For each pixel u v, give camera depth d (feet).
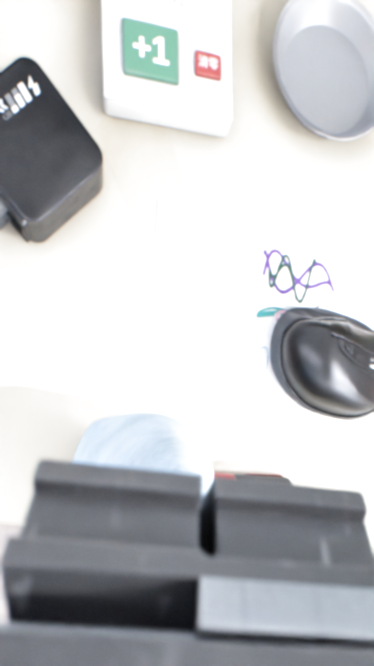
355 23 1.463
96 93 1.341
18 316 1.321
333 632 0.245
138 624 0.268
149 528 0.289
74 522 0.282
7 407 1.325
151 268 1.395
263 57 1.441
